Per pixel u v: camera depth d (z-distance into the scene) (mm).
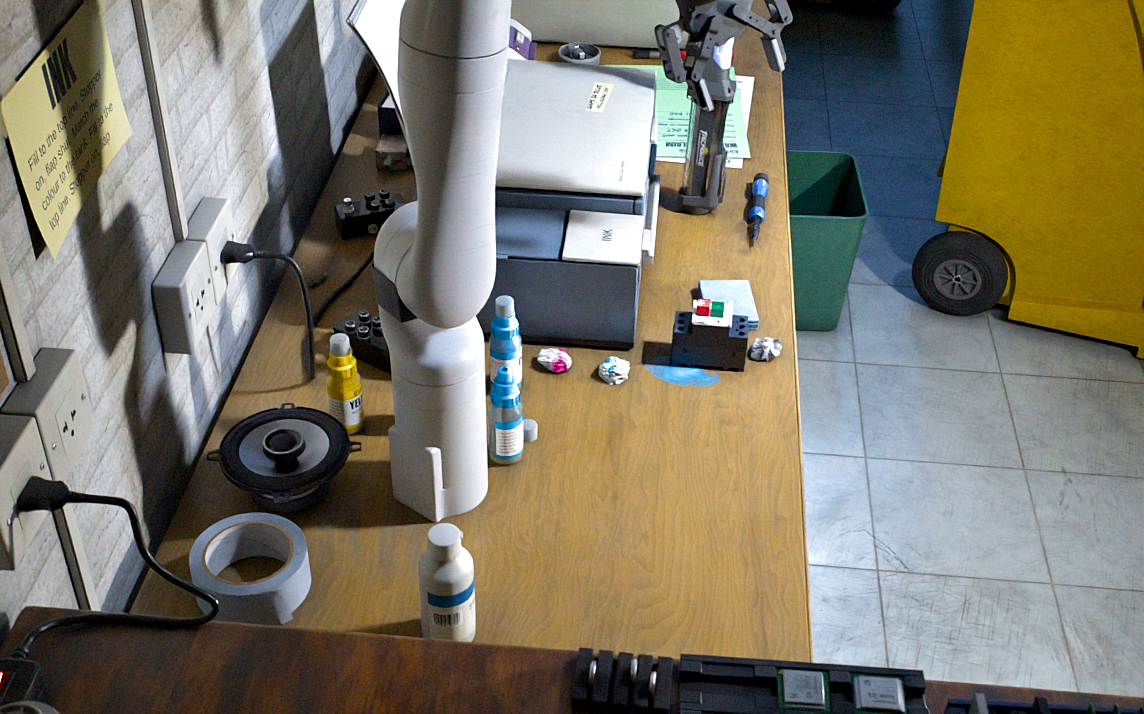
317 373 1639
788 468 1525
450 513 1451
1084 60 2687
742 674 1055
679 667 1070
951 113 3845
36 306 1124
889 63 4086
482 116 1186
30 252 1107
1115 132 2742
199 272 1419
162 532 1453
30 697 1001
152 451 1407
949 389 2874
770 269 1834
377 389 1618
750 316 1722
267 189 1740
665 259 1847
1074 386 2891
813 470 2667
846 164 3043
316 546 1415
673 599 1369
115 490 1317
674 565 1405
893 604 2398
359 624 1334
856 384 2880
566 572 1394
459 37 1135
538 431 1565
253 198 1685
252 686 1046
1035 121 2792
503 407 1470
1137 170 2768
